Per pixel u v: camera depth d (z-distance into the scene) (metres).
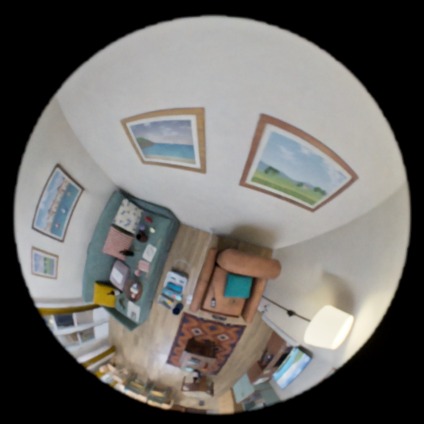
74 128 0.285
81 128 0.324
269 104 0.223
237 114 0.300
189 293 1.538
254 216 0.965
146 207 1.511
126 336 0.975
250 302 1.049
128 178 1.016
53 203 0.345
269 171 0.480
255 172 0.520
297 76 0.084
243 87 0.197
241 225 1.249
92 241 0.907
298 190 0.500
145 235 1.369
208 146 0.478
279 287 1.190
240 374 0.659
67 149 0.350
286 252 1.378
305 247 1.007
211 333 1.239
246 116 0.297
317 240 0.840
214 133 0.405
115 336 0.882
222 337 1.200
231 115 0.310
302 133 0.245
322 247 0.737
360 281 0.191
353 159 0.178
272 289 1.326
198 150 0.502
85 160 0.664
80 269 0.747
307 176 0.398
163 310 1.383
